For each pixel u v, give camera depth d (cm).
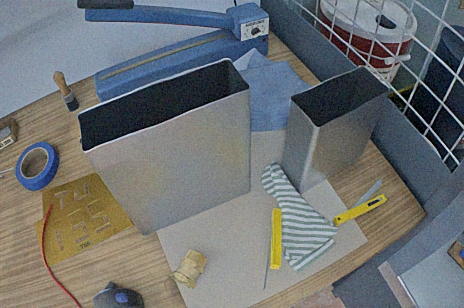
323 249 49.1
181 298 45.4
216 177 47.7
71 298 44.3
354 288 98.0
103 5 51.5
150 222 49.3
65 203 55.7
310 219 51.5
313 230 50.0
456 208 23.4
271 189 56.3
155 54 69.9
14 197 56.3
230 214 54.0
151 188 42.7
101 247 50.5
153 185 42.4
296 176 53.7
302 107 48.0
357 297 97.6
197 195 49.0
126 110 39.1
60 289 45.1
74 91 75.2
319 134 42.4
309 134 43.6
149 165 38.7
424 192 53.4
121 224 53.1
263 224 52.6
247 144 44.9
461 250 35.4
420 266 36.6
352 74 48.7
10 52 61.0
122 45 77.2
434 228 27.1
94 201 55.8
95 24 68.9
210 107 36.0
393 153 59.6
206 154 42.5
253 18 68.0
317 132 41.9
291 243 49.2
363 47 76.7
